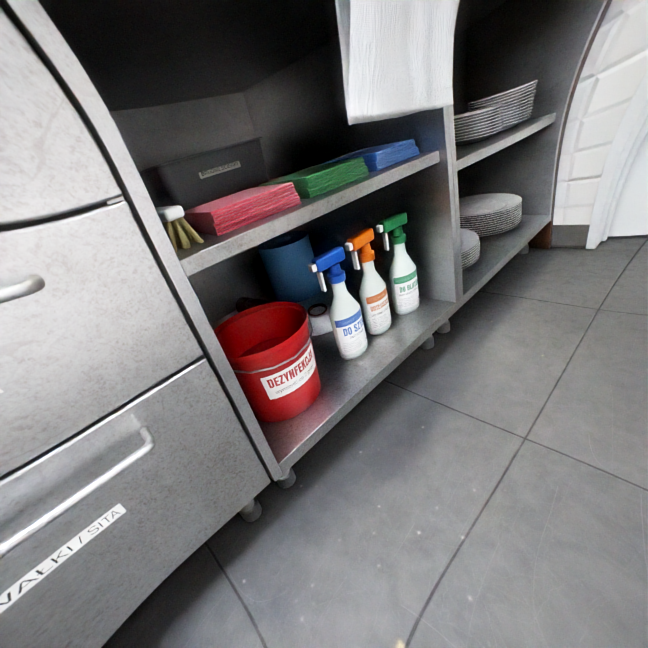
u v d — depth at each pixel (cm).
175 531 50.3
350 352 82.8
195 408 48.1
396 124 81.1
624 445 65.5
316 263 70.9
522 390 83.0
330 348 90.9
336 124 93.4
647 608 49.6
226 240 47.7
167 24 53.1
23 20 30.9
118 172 35.7
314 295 123.9
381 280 86.3
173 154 103.4
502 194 141.5
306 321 67.0
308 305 118.0
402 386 94.8
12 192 31.0
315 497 72.2
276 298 126.9
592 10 110.0
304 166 110.8
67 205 33.3
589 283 115.3
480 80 130.0
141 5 48.4
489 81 128.3
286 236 123.1
